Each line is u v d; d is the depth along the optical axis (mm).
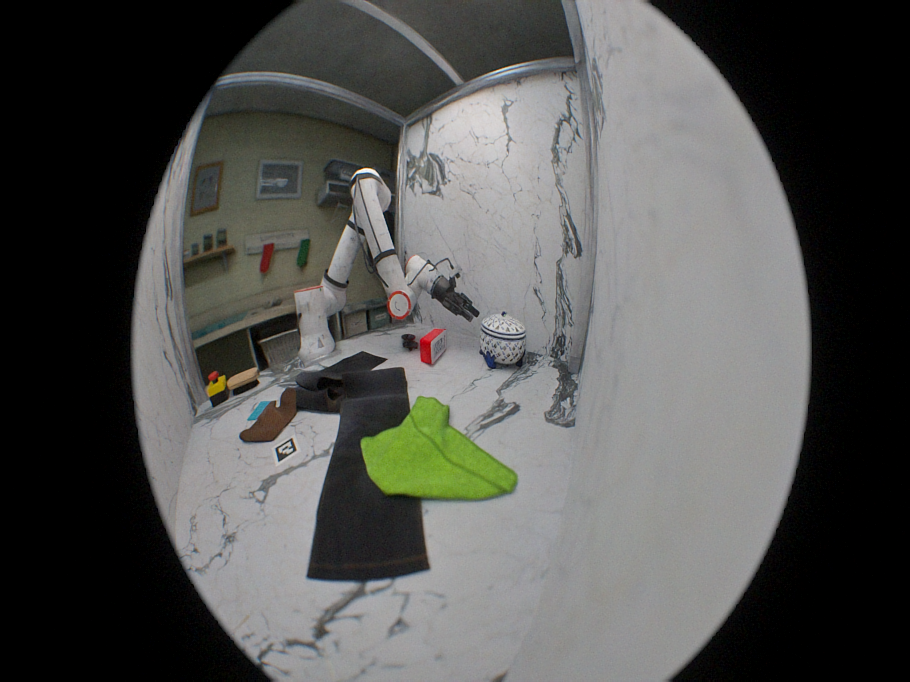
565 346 635
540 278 624
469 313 613
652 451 58
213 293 553
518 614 107
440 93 975
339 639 57
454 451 306
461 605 118
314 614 67
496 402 436
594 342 327
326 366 535
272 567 81
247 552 71
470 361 623
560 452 302
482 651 77
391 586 125
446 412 361
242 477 149
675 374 53
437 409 395
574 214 502
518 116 473
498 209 632
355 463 257
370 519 186
